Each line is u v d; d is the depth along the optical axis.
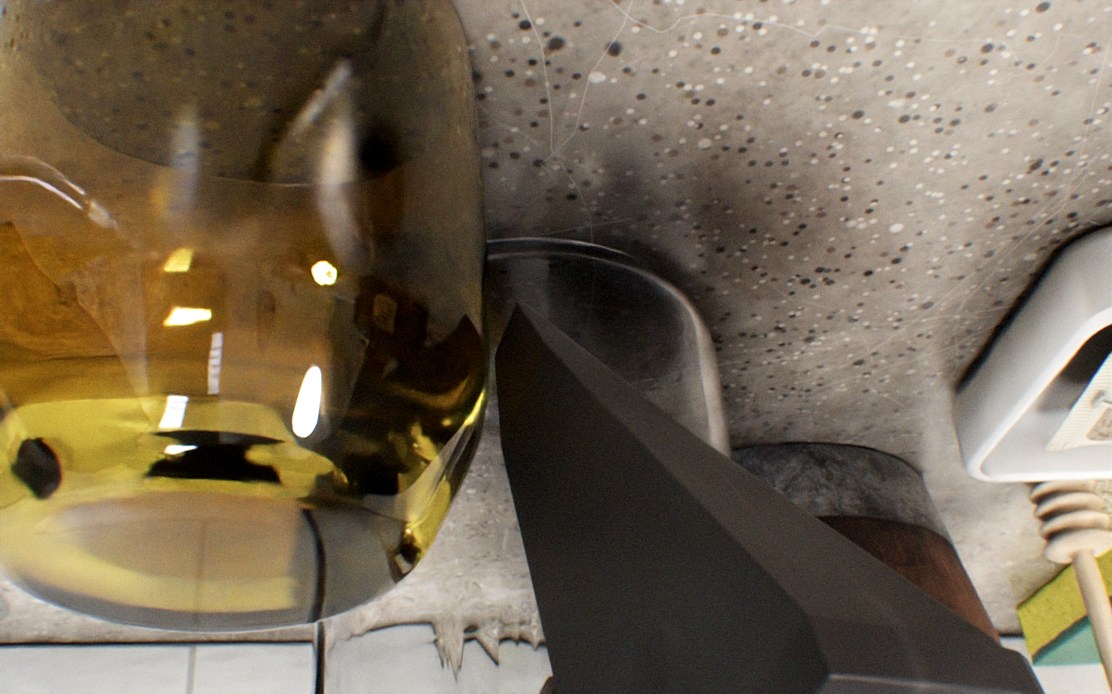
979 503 0.384
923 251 0.261
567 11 0.195
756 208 0.243
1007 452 0.315
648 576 0.130
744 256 0.258
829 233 0.253
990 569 0.438
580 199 0.237
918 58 0.210
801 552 0.119
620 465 0.137
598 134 0.221
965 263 0.266
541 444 0.155
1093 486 0.356
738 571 0.116
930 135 0.228
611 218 0.243
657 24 0.199
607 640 0.137
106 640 0.436
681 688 0.123
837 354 0.296
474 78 0.206
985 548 0.419
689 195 0.238
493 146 0.222
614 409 0.140
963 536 0.408
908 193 0.243
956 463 0.356
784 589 0.110
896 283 0.271
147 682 0.431
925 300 0.278
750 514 0.124
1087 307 0.249
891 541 0.320
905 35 0.205
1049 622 0.452
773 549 0.117
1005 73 0.215
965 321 0.287
